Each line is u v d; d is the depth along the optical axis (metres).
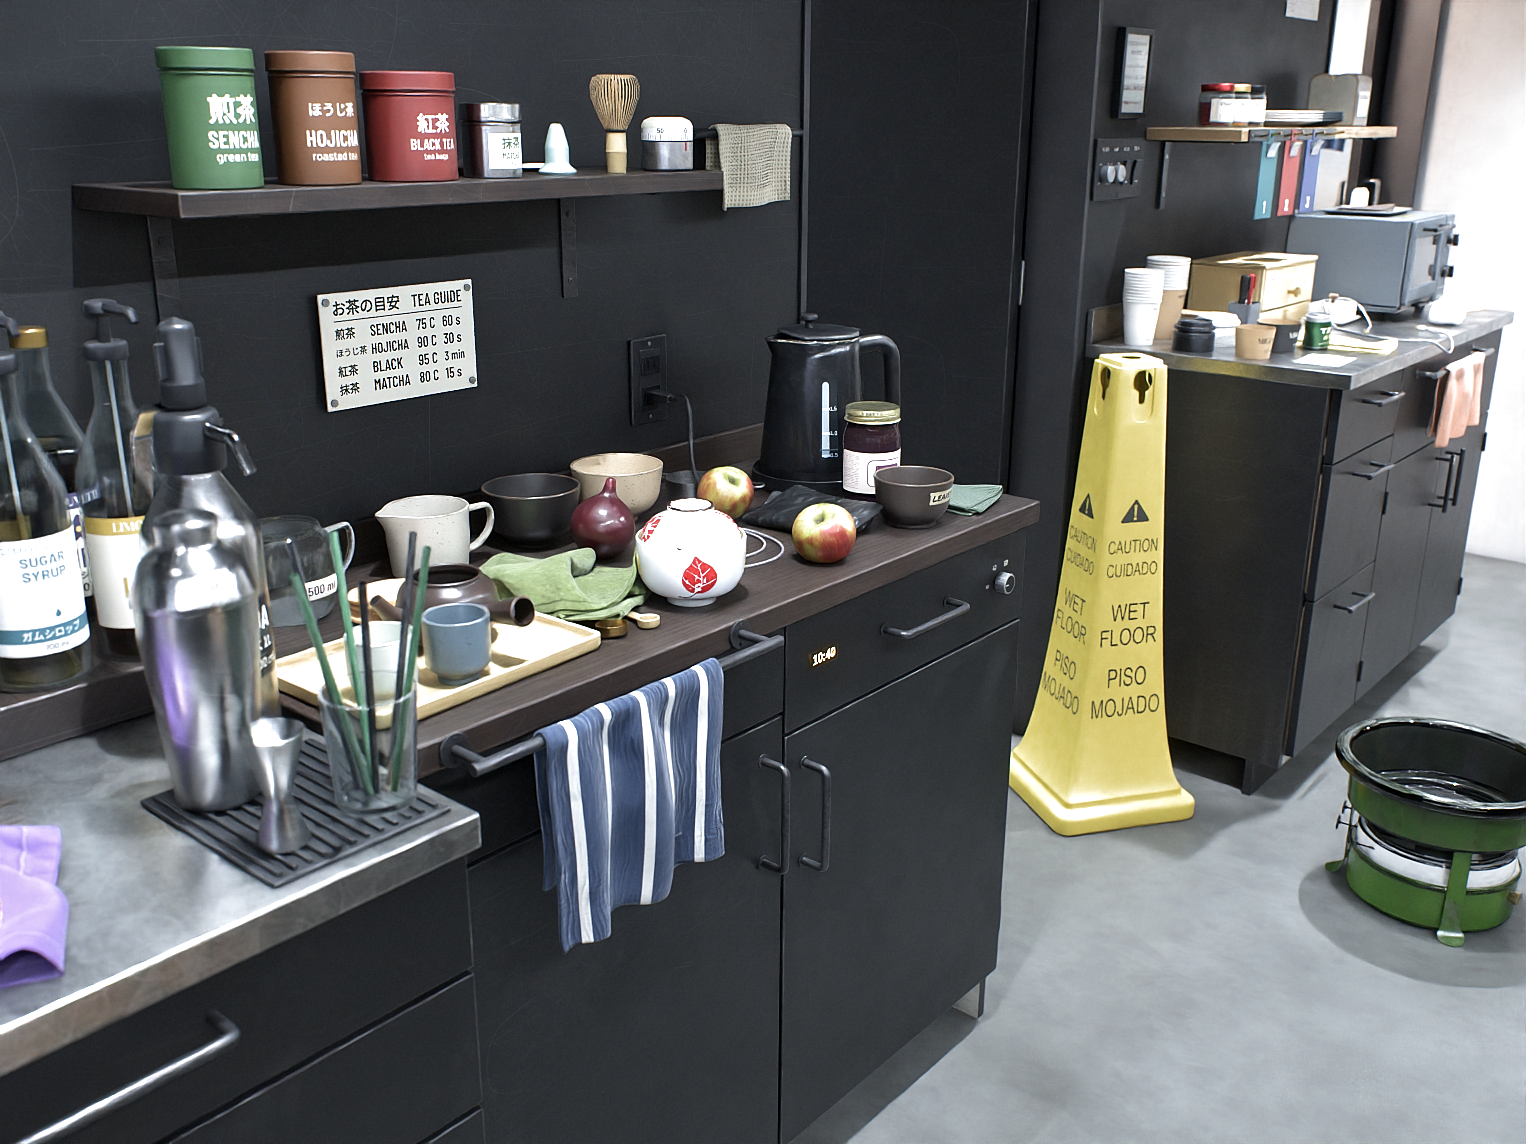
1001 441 3.008
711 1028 1.616
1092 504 2.699
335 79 1.295
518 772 1.294
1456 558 3.598
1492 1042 2.156
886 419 1.834
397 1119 1.089
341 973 1.017
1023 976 2.311
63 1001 0.838
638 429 1.967
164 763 1.141
